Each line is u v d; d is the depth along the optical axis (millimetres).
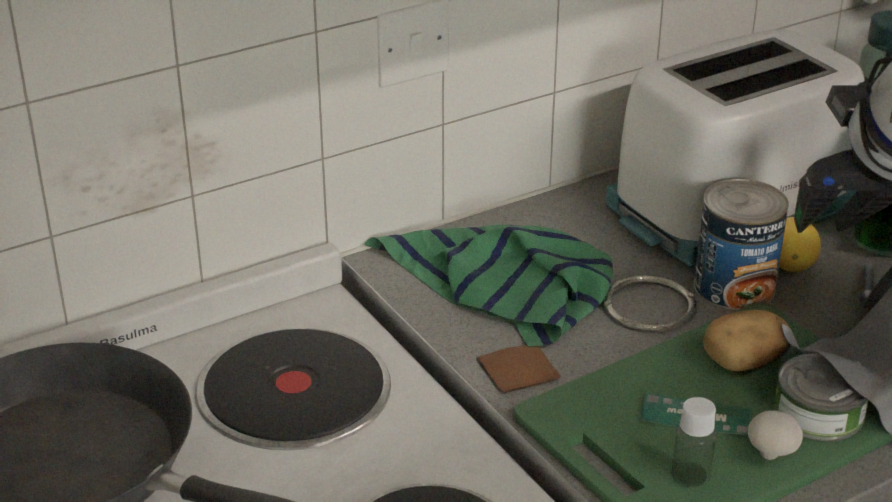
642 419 1368
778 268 1545
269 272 1558
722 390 1410
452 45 1572
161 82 1408
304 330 1531
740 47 1656
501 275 1578
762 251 1503
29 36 1313
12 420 1400
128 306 1505
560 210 1713
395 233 1662
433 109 1602
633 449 1337
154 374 1410
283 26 1449
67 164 1397
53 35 1325
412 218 1664
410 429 1408
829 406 1332
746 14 1788
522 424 1377
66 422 1397
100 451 1362
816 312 1538
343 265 1628
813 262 1575
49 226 1420
